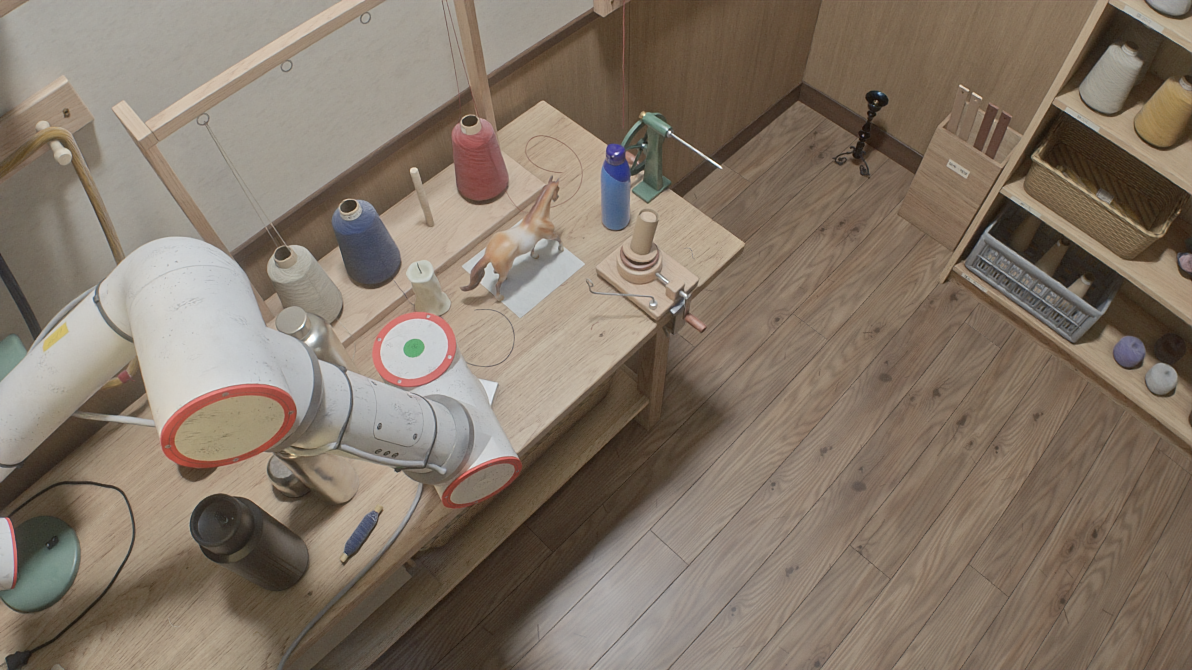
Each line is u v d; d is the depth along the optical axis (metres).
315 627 1.069
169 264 0.645
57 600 1.076
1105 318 2.120
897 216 2.443
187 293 0.631
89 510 1.157
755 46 2.218
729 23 2.020
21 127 0.842
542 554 1.914
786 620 1.819
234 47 1.026
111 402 1.244
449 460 0.927
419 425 0.864
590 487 2.003
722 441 2.062
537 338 1.310
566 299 1.349
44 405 0.707
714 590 1.861
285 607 1.084
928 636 1.785
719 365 2.179
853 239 2.398
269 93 1.120
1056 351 2.152
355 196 1.401
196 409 0.584
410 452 0.863
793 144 2.607
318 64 1.154
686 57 1.968
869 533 1.923
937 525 1.927
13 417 0.703
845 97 2.551
